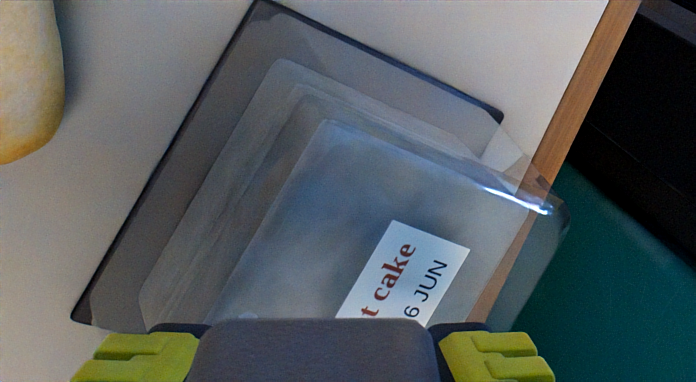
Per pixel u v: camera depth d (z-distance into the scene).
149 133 0.261
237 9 0.262
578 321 0.371
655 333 0.340
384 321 0.106
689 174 0.351
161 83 0.259
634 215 0.377
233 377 0.092
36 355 0.265
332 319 0.106
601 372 0.354
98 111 0.254
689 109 0.361
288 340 0.100
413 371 0.096
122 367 0.169
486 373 0.177
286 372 0.094
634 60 0.393
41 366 0.267
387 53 0.285
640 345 0.344
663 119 0.370
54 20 0.225
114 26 0.250
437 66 0.293
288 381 0.092
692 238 0.357
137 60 0.255
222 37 0.262
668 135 0.365
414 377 0.094
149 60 0.256
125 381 0.165
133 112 0.258
